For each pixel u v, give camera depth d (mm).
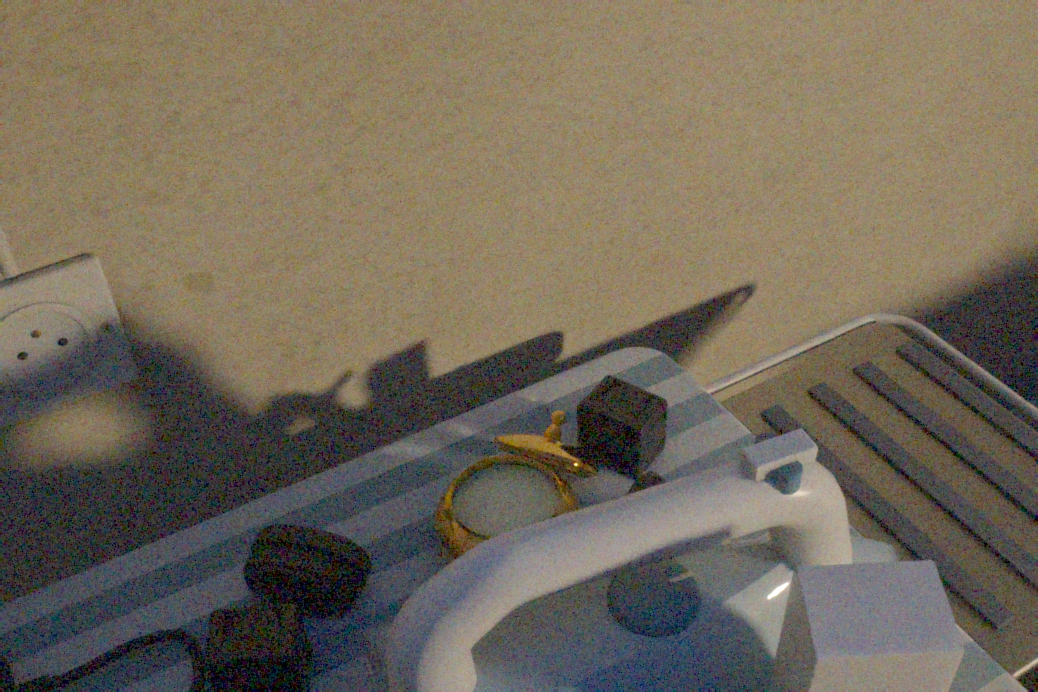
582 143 680
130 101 517
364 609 574
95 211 540
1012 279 1071
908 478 656
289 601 560
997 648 562
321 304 647
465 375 746
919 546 612
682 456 651
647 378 705
